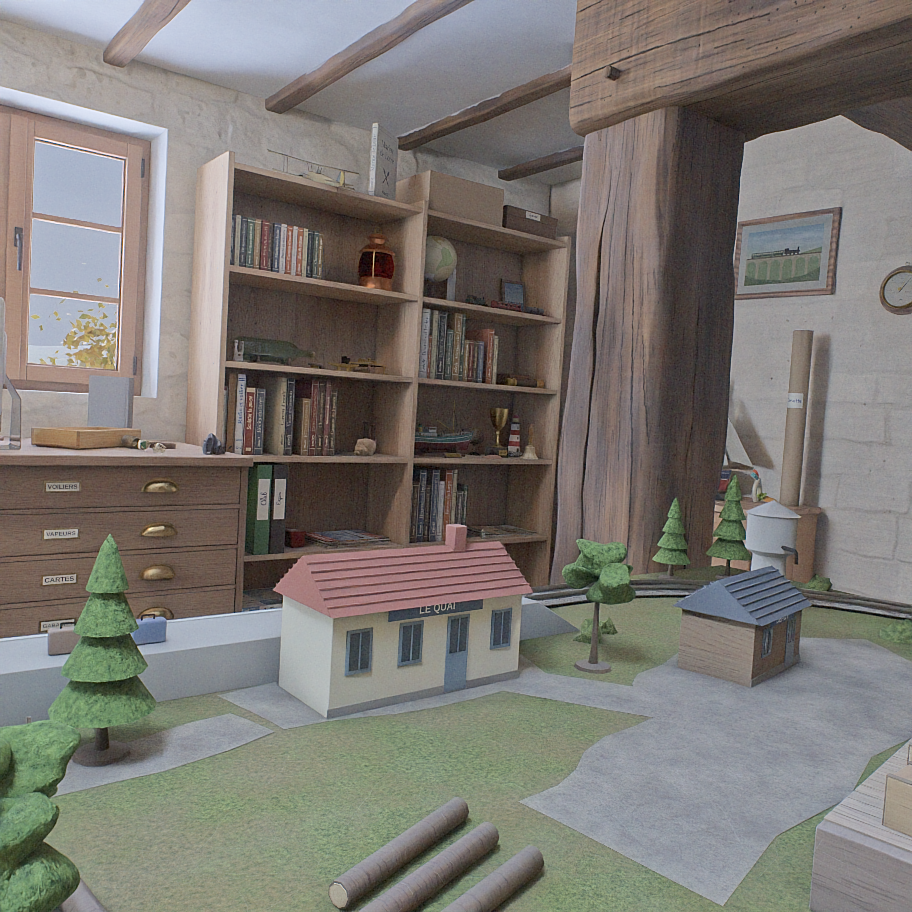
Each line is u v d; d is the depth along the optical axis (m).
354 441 3.388
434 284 3.396
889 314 2.685
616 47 1.354
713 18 1.205
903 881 0.386
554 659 0.816
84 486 2.106
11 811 0.267
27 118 2.731
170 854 0.431
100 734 0.538
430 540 3.355
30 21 2.524
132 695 0.531
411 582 0.682
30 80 2.586
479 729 0.625
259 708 0.639
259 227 2.807
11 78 2.552
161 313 2.893
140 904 0.387
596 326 1.428
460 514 3.440
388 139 3.136
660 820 0.499
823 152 2.883
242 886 0.407
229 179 2.680
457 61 2.625
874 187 2.735
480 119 3.018
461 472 3.747
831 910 0.409
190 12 2.400
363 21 2.390
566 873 0.436
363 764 0.552
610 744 0.611
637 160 1.354
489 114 2.965
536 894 0.415
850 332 2.790
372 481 3.420
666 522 1.364
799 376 2.784
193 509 2.298
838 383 2.822
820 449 2.869
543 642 0.874
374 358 3.416
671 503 1.369
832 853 0.409
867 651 0.916
